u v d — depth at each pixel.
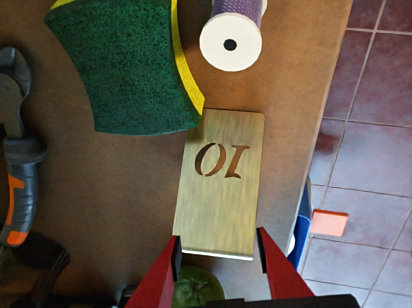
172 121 0.297
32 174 0.369
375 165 1.362
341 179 1.419
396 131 1.269
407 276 1.696
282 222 0.392
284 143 0.333
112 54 0.269
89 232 0.443
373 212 1.497
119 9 0.249
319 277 1.784
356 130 1.285
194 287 0.415
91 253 0.467
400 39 1.091
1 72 0.314
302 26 0.271
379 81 1.172
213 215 0.297
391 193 1.431
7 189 0.416
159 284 0.209
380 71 1.153
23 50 0.311
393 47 1.107
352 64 1.151
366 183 1.416
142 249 0.450
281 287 0.194
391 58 1.126
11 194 0.379
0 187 0.415
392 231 1.545
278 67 0.291
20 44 0.308
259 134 0.311
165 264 0.228
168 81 0.276
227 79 0.303
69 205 0.419
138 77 0.277
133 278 0.489
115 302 0.529
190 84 0.299
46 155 0.359
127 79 0.280
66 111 0.342
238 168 0.305
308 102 0.306
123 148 0.360
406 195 1.428
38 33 0.300
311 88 0.298
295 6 0.263
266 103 0.311
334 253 1.671
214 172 0.363
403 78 1.158
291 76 0.294
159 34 0.256
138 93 0.286
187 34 0.285
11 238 0.413
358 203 1.480
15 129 0.343
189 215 0.298
